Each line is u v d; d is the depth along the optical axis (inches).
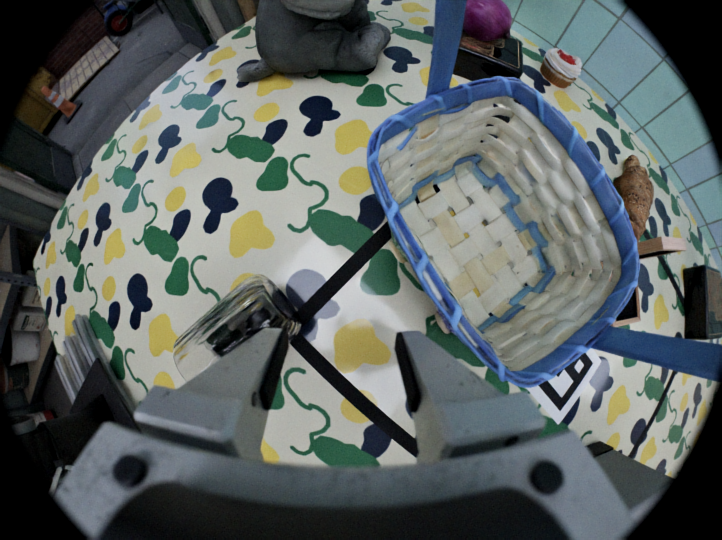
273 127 10.73
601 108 10.67
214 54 12.24
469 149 8.01
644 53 6.03
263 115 10.90
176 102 11.59
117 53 58.60
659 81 6.40
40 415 30.94
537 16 9.74
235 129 10.84
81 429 5.91
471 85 5.22
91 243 10.32
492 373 8.65
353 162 10.22
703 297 6.87
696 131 5.99
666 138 8.32
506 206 8.85
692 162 7.36
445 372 2.68
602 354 8.41
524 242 8.87
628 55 7.02
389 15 12.21
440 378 2.58
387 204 5.21
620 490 4.08
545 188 6.90
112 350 9.28
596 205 5.42
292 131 10.63
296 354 9.06
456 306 4.84
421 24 11.95
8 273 19.91
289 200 10.04
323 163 10.26
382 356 8.95
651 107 8.02
